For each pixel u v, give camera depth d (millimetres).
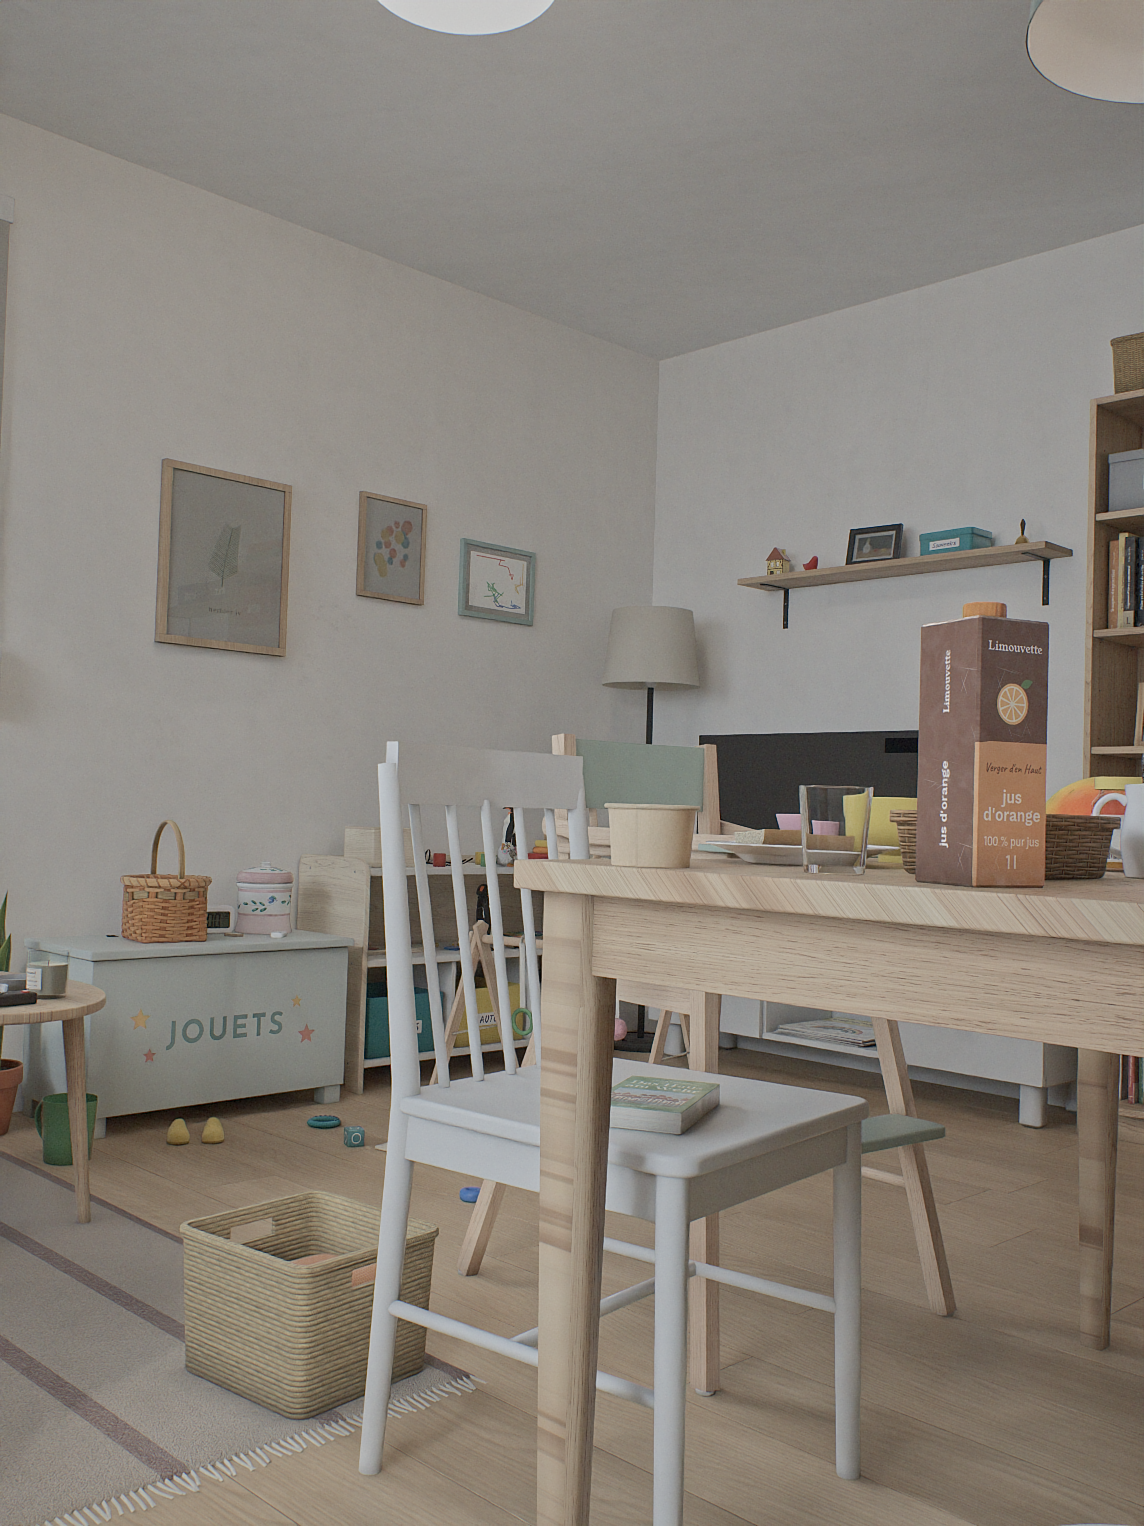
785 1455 1743
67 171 3601
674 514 5124
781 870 1289
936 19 2949
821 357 4683
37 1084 3401
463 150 3595
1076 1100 3845
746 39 3045
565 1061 1332
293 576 4078
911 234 4026
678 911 1258
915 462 4404
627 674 4663
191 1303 1921
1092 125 3374
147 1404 1819
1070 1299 2350
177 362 3818
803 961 1158
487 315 4612
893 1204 2894
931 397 4374
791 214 3916
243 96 3358
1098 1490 1679
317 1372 1798
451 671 4500
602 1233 1349
